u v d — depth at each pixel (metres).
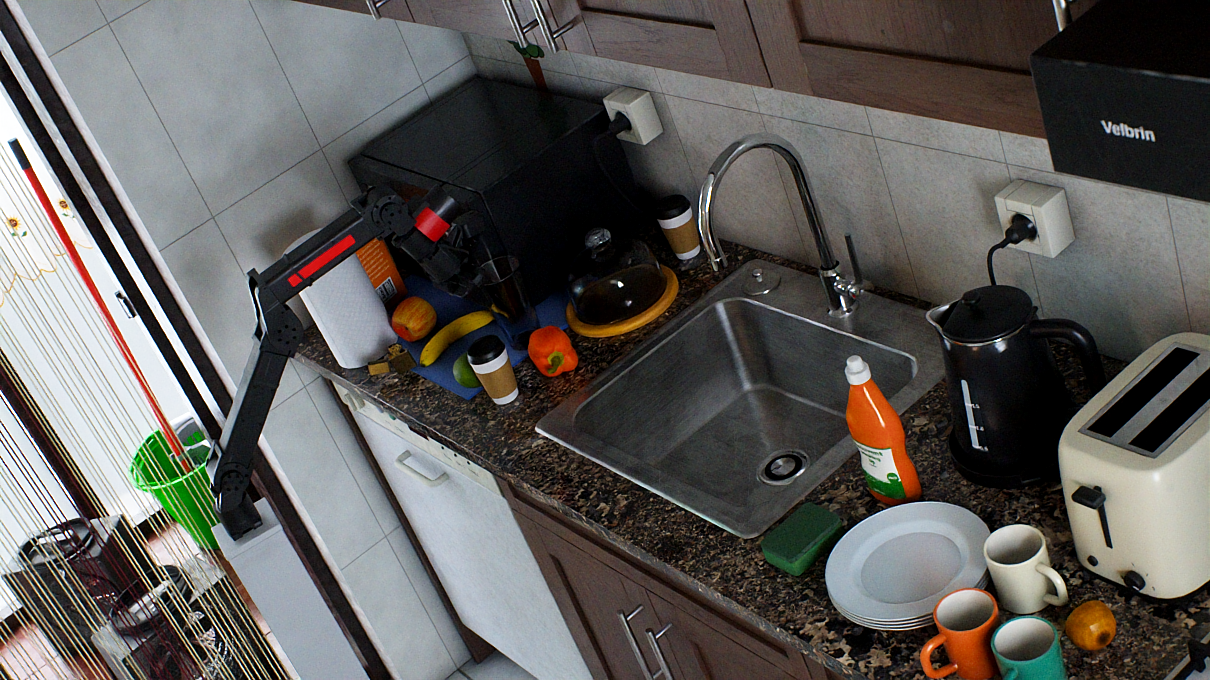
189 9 2.891
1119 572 1.853
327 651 2.804
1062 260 2.197
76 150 2.921
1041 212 2.097
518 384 2.721
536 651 3.187
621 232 2.952
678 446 2.715
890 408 2.064
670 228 2.823
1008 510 2.055
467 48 3.240
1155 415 1.811
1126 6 1.351
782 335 2.650
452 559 3.282
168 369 3.312
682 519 2.271
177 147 2.941
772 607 2.061
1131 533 1.796
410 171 2.945
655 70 2.732
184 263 3.003
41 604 4.097
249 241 3.069
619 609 2.637
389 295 3.099
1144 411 1.823
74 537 4.036
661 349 2.666
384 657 3.544
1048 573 1.843
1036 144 2.104
